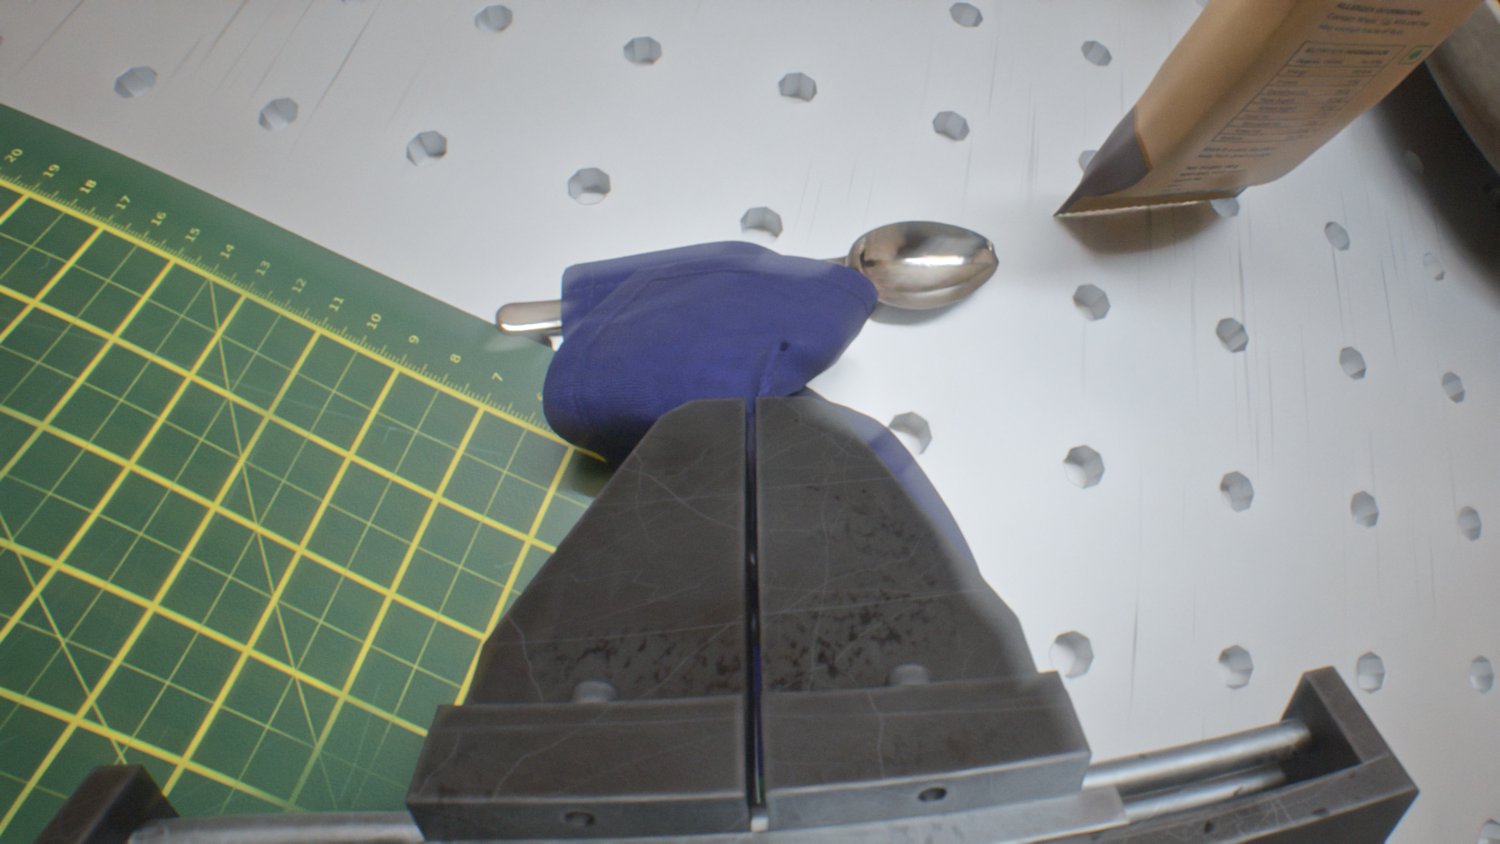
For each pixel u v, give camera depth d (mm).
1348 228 303
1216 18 186
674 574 109
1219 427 249
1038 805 81
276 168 206
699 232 233
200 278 185
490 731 75
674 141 244
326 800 146
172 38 214
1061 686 89
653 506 121
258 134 209
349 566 169
